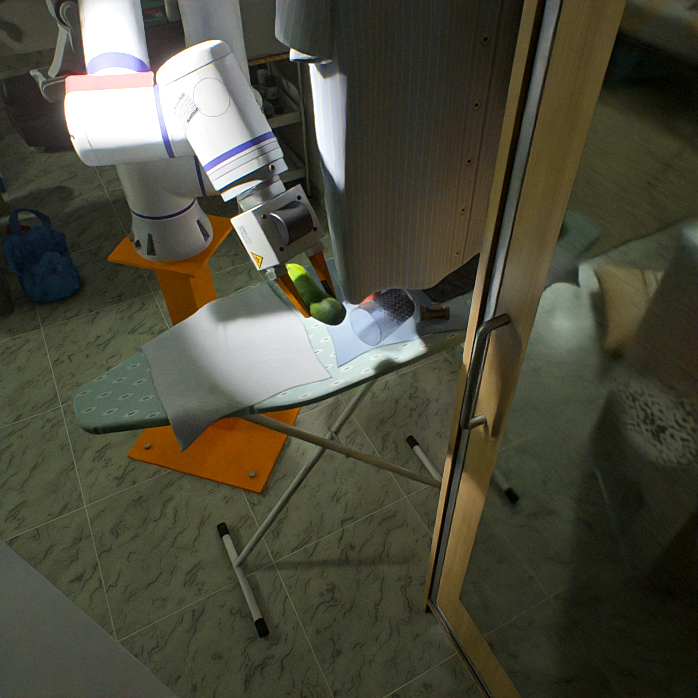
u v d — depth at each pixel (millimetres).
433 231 947
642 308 589
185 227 1469
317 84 741
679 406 592
